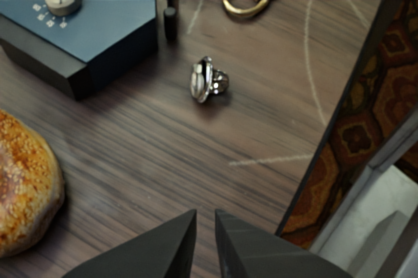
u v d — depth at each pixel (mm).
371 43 723
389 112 1118
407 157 1069
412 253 247
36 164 228
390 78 1160
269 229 246
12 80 279
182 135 267
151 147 263
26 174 221
